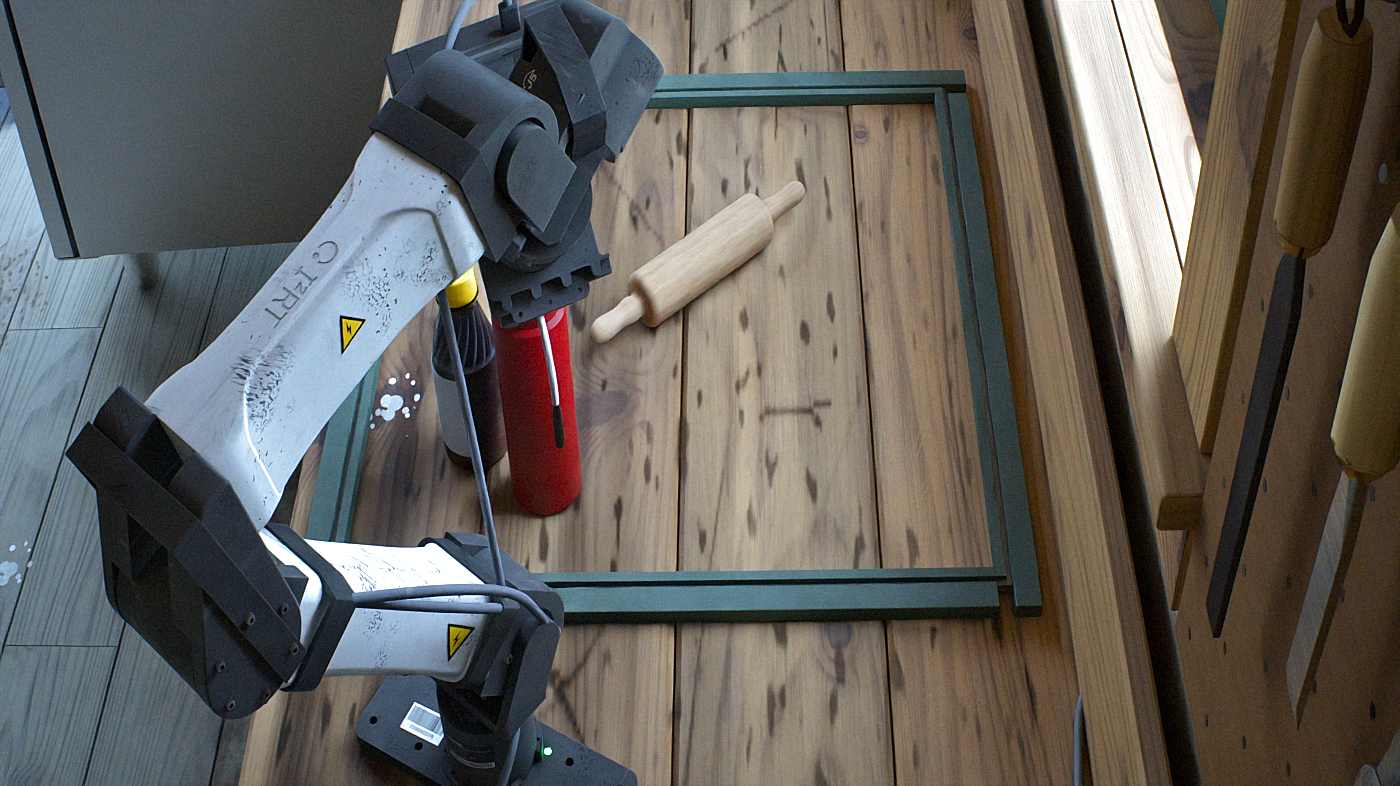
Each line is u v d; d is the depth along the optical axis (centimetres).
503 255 92.6
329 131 264.2
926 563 124.2
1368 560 64.7
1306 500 72.5
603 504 129.1
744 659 119.5
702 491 129.5
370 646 94.1
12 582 248.2
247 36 253.3
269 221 274.4
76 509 257.0
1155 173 107.5
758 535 126.5
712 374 137.3
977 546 125.0
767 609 120.7
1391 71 61.3
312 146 265.8
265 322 81.5
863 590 121.4
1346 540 61.3
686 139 157.2
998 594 120.7
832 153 154.4
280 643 83.7
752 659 119.5
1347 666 67.1
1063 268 125.1
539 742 113.4
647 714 117.0
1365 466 58.5
